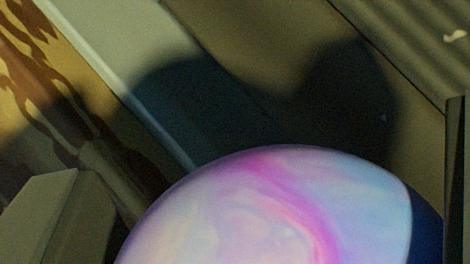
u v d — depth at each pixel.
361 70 0.156
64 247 0.102
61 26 0.196
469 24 0.144
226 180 0.094
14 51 0.184
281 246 0.087
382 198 0.093
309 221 0.089
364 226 0.089
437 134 0.150
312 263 0.086
